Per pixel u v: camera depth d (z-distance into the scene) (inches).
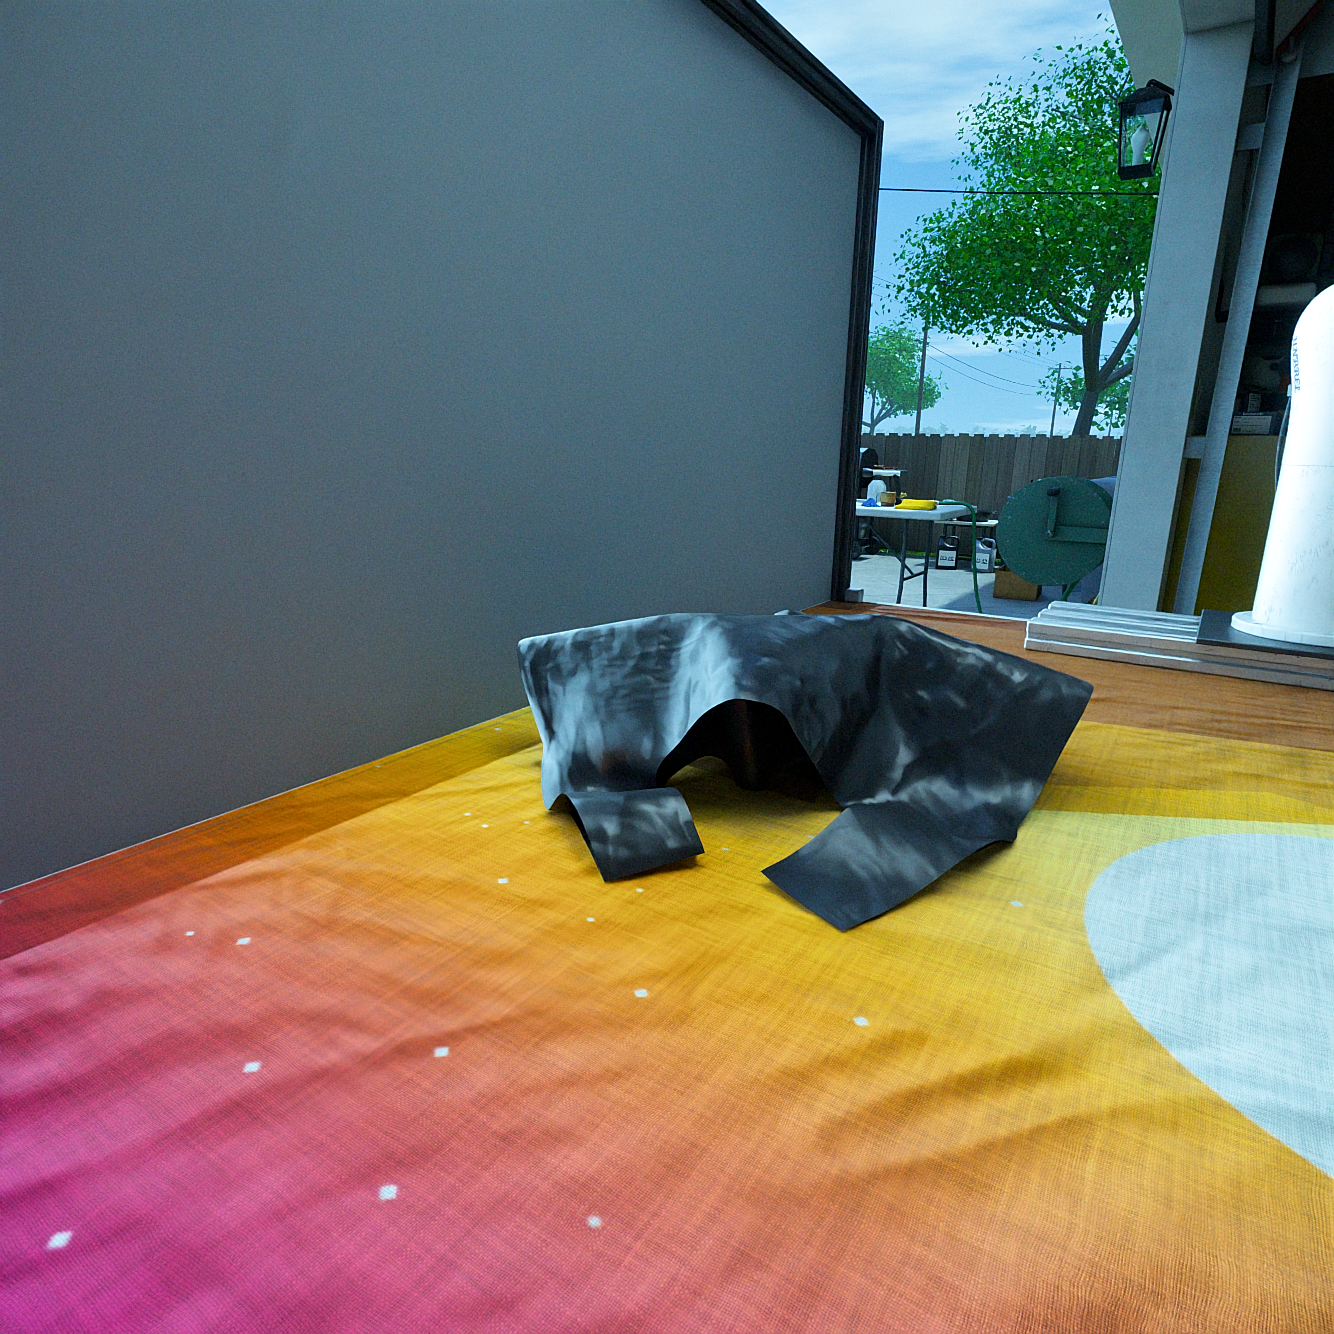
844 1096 10.55
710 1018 11.93
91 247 14.42
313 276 17.83
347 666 20.06
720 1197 9.09
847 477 42.97
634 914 14.52
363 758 20.87
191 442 16.29
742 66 30.04
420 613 21.66
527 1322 7.76
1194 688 29.31
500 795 19.27
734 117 30.12
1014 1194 9.21
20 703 14.59
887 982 12.82
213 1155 9.49
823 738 17.80
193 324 15.98
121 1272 8.15
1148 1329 7.82
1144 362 95.75
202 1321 7.71
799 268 36.02
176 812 17.17
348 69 17.77
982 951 13.66
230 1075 10.68
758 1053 11.26
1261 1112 10.43
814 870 15.43
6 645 14.28
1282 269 99.18
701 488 32.16
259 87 16.32
